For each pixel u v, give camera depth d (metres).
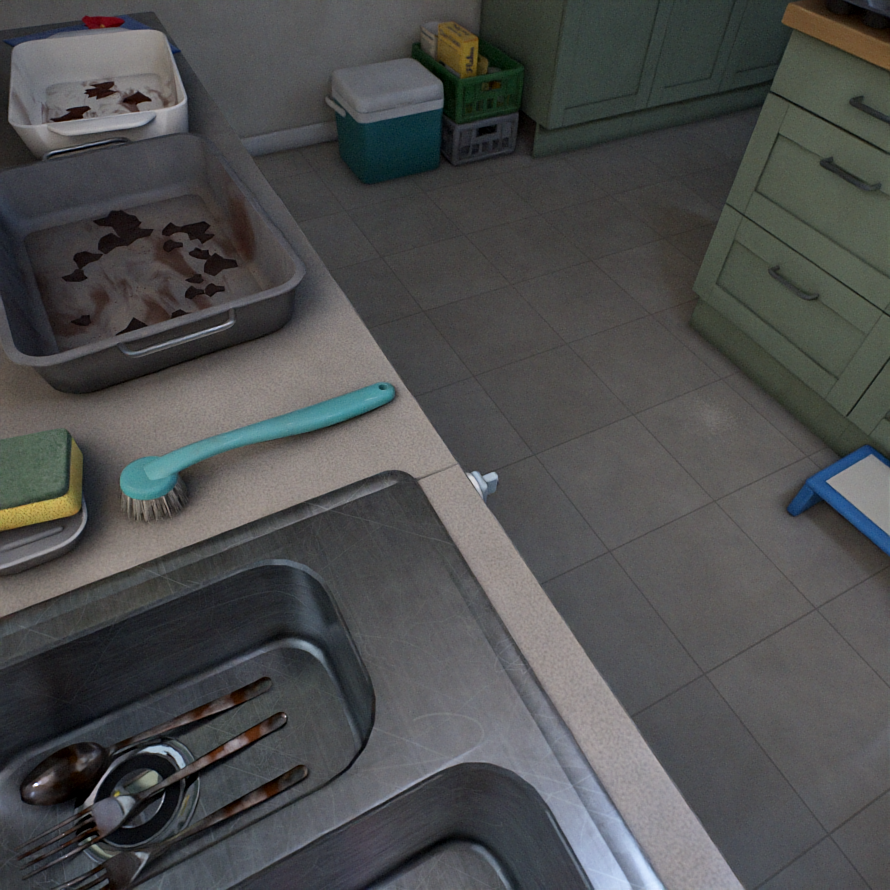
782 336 1.768
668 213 2.562
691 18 2.613
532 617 0.485
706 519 1.646
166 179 0.830
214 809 0.496
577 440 1.801
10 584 0.490
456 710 0.438
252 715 0.541
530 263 2.322
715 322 2.027
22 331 0.608
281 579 0.524
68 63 1.029
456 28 2.490
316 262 0.758
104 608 0.477
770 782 1.261
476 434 1.804
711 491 1.702
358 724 0.534
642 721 1.327
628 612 1.478
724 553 1.584
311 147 2.818
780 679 1.390
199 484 0.553
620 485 1.706
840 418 1.749
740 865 1.172
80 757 0.512
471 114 2.615
